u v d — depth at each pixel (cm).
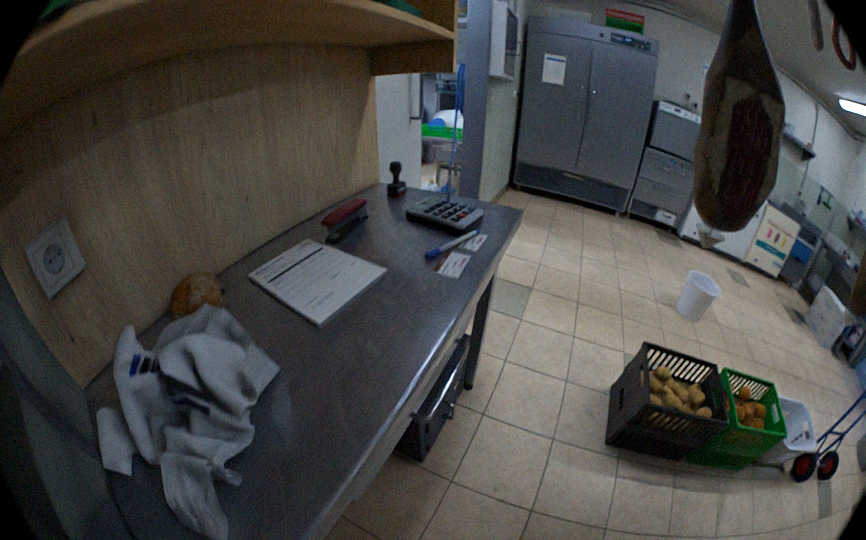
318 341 33.4
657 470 74.7
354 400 27.3
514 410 104.6
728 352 117.2
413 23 36.2
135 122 20.7
